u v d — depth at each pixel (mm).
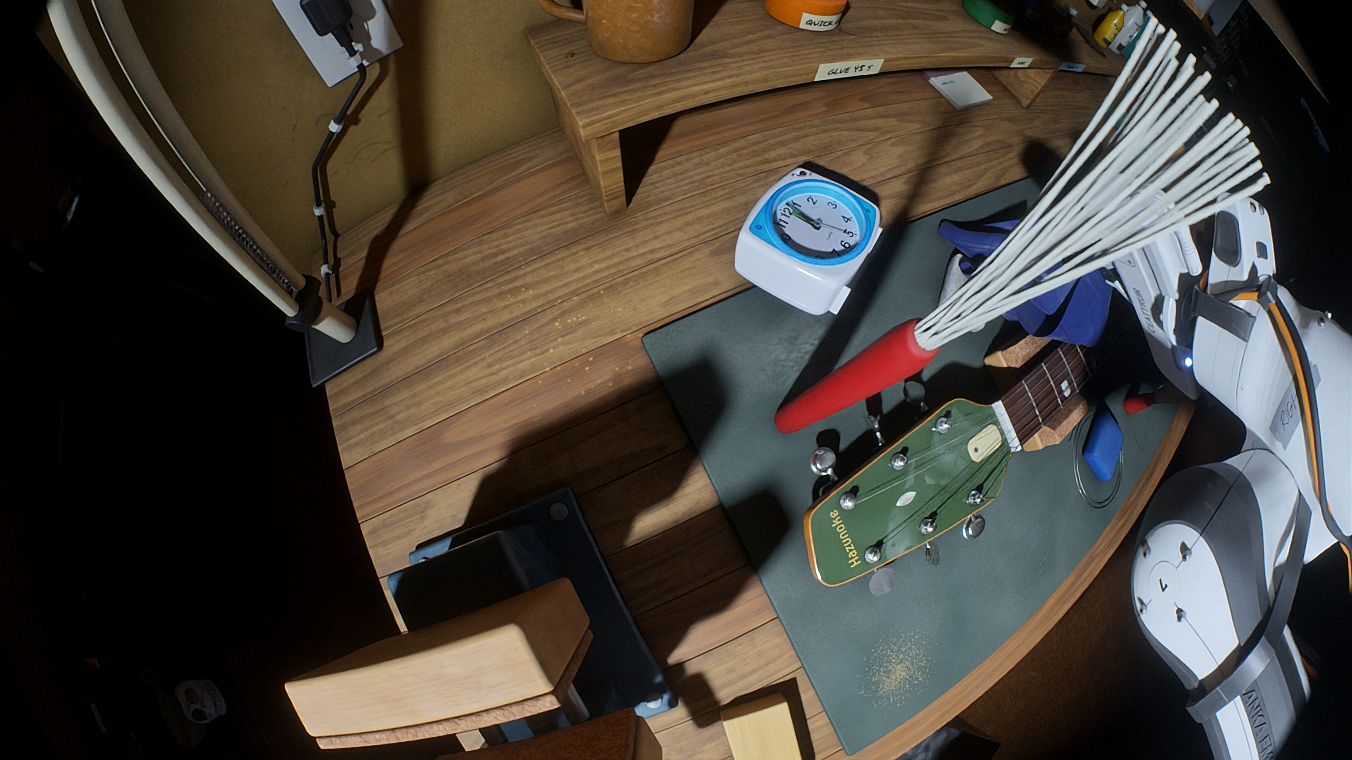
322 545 1124
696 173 393
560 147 403
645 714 268
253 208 279
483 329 354
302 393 1251
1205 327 116
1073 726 898
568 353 348
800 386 335
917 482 272
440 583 215
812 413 254
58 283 528
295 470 1182
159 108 76
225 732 486
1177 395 245
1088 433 323
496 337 352
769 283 327
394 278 366
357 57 213
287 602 1061
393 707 120
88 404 618
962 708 268
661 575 307
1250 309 78
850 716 267
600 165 312
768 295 353
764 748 251
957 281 336
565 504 308
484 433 332
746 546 305
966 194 399
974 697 270
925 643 281
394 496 318
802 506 312
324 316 297
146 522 1010
